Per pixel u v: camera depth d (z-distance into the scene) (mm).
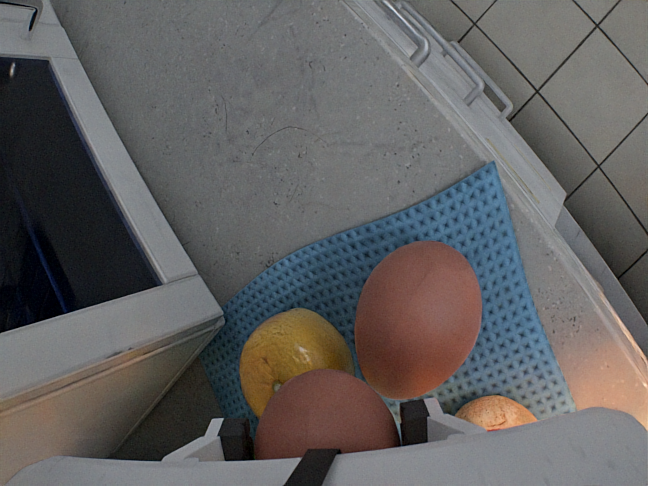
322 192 288
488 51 1056
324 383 176
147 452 407
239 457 172
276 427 170
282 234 305
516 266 238
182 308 282
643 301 947
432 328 204
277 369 255
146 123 354
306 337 254
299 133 291
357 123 273
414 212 260
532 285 237
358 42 267
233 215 322
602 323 221
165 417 385
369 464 130
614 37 913
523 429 135
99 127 327
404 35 622
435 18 1104
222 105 316
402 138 262
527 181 538
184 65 330
